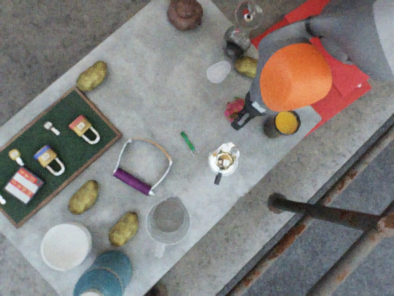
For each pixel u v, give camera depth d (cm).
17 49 156.9
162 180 101.5
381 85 171.0
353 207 163.7
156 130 102.8
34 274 148.1
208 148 103.6
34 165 97.4
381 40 54.0
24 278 147.6
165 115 103.5
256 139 105.2
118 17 162.6
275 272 157.4
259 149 105.0
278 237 159.1
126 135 101.9
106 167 100.4
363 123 168.1
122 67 103.8
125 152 101.3
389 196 165.8
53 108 99.4
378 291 160.8
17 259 148.1
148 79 104.1
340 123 167.1
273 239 158.8
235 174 103.6
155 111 103.3
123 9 163.2
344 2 106.0
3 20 157.6
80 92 100.7
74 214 95.2
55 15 160.0
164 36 105.9
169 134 103.0
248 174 103.9
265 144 105.3
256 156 104.7
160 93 104.0
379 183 166.0
